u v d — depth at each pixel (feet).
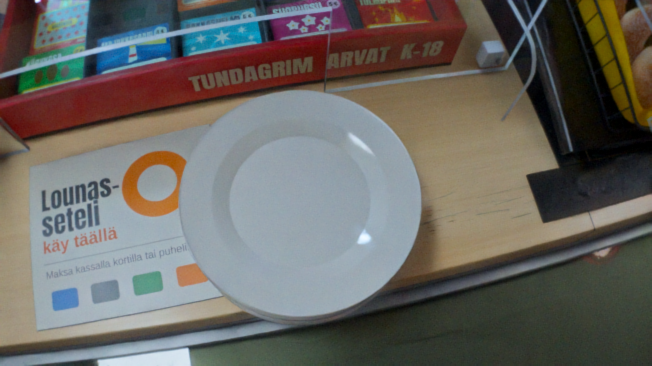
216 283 1.210
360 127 1.414
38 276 1.425
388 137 1.396
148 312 1.412
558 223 1.578
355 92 1.745
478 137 1.695
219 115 1.687
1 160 1.588
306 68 1.652
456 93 1.765
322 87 1.748
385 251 1.271
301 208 1.343
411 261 1.510
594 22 1.605
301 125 1.429
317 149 1.416
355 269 1.255
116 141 1.634
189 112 1.688
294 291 1.224
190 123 1.671
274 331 1.605
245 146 1.397
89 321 1.382
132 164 1.594
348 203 1.354
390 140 1.393
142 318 1.404
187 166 1.334
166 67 1.478
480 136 1.697
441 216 1.573
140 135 1.646
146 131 1.653
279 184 1.369
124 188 1.559
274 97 1.434
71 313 1.387
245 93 1.712
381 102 1.733
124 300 1.415
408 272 1.496
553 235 1.560
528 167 1.658
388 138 1.395
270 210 1.338
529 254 1.678
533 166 1.660
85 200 1.536
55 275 1.431
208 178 1.338
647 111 1.452
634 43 1.493
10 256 1.451
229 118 1.402
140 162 1.598
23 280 1.423
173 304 1.420
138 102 1.603
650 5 1.480
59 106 1.497
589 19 1.632
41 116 1.517
